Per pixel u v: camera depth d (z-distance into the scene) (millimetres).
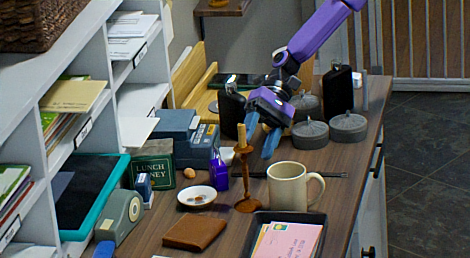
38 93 1650
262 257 2409
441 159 4313
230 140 2932
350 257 2866
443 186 4143
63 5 1831
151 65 2208
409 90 4829
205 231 2532
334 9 2718
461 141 4414
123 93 2195
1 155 1685
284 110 2702
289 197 2543
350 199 2613
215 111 3033
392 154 4390
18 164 1655
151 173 2737
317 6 4765
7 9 1743
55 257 1718
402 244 3851
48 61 1736
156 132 2799
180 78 3075
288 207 2553
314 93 3112
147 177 2684
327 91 2934
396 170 4281
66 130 1798
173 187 2747
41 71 1706
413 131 4530
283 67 2741
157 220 2633
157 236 2573
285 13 4519
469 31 5304
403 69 5034
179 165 2820
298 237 2459
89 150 1980
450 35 5290
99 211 1799
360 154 2789
